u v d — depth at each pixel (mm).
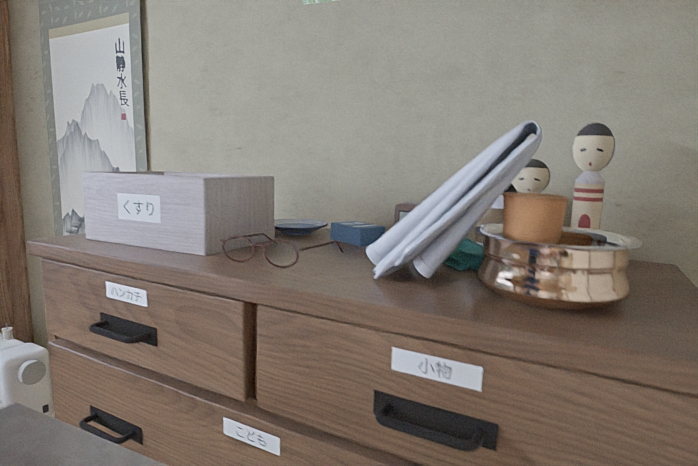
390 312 422
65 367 710
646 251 679
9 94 1432
